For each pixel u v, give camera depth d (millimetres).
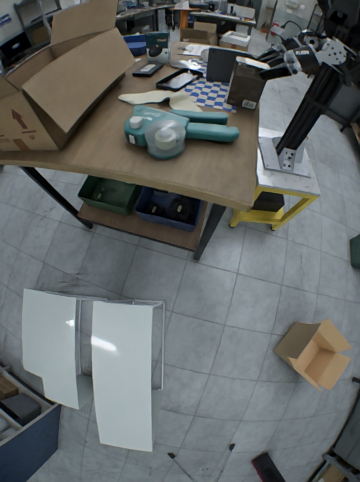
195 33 1102
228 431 729
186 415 774
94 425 717
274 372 848
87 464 573
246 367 865
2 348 815
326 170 1290
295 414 738
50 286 977
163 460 646
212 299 982
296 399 777
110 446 666
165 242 911
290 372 842
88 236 1076
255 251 1064
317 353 856
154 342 909
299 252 1065
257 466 543
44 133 302
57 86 242
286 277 1018
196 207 914
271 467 483
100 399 403
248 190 333
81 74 278
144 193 848
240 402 796
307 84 1888
